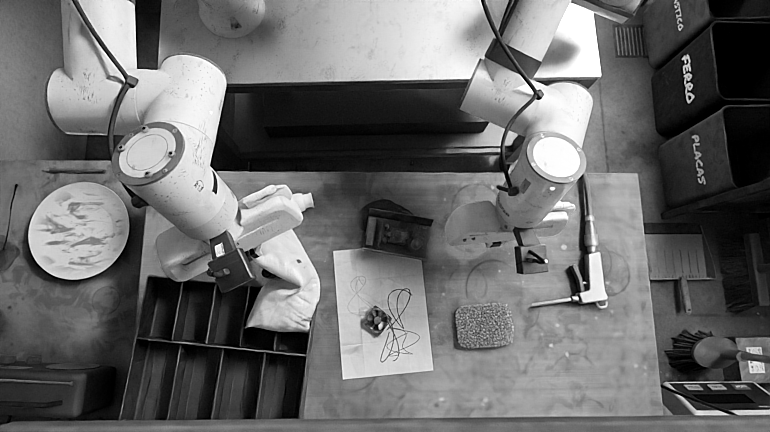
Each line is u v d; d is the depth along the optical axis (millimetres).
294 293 760
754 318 1775
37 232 1025
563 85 703
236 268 588
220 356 833
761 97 1779
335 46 1105
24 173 1065
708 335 1706
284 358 835
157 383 821
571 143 644
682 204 1761
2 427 352
